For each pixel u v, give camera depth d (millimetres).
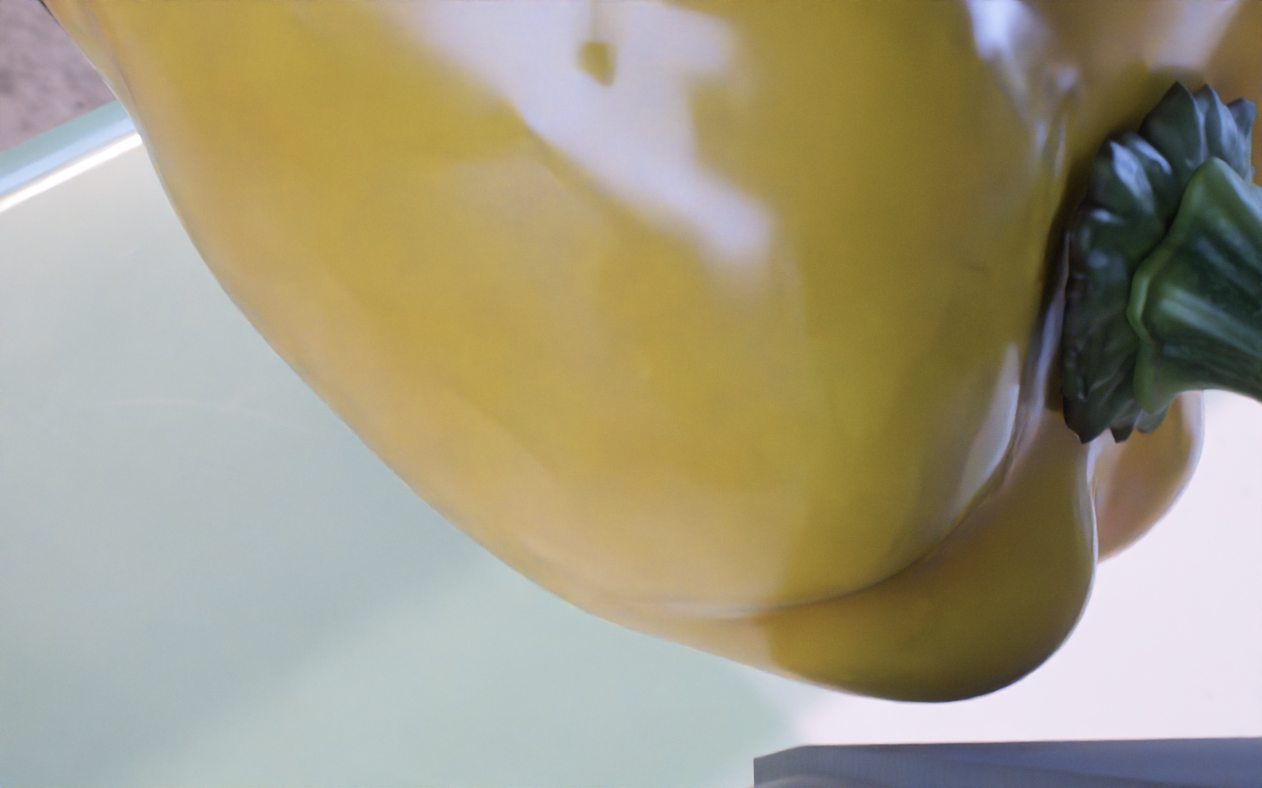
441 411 113
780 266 105
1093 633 235
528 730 212
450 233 109
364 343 114
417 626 213
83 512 208
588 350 108
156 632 205
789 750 118
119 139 226
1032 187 109
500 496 115
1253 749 97
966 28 106
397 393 114
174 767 200
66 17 125
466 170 108
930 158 105
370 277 112
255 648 207
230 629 207
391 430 117
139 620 205
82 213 221
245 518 212
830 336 106
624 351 108
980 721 227
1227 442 251
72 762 198
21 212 219
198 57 114
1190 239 115
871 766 102
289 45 110
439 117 108
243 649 207
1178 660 237
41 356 213
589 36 105
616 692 216
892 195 105
